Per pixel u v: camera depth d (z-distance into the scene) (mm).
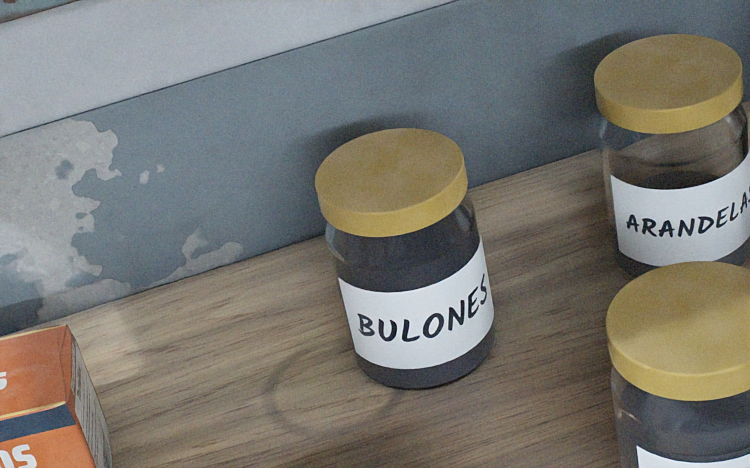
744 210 848
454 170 788
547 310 873
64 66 871
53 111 883
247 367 879
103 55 874
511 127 968
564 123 977
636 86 819
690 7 958
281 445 824
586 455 781
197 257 955
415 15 911
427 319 806
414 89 936
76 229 923
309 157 940
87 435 782
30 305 941
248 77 902
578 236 920
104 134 897
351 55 913
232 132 918
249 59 899
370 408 835
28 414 758
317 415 838
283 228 961
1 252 918
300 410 843
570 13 938
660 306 680
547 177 972
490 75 945
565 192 956
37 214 911
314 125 930
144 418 860
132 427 856
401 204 773
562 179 967
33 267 929
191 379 879
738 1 965
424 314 804
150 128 902
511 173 986
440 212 779
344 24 904
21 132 882
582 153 985
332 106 927
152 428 853
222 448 830
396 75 928
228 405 857
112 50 874
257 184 940
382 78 926
